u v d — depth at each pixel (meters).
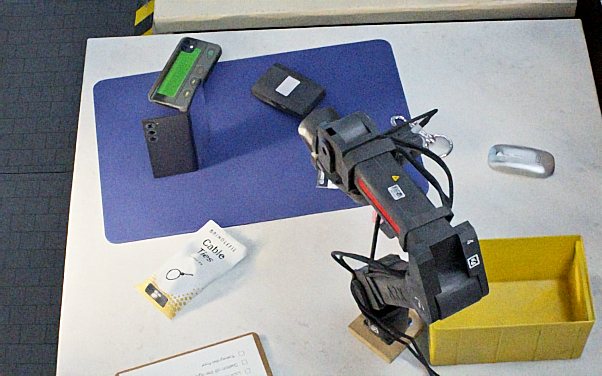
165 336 1.921
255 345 1.902
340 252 1.665
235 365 1.884
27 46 3.406
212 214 2.041
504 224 2.012
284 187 2.065
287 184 2.069
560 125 2.120
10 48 3.403
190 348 1.908
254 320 1.931
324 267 1.980
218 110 2.161
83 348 1.914
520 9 2.296
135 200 2.062
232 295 1.958
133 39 2.266
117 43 2.262
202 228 2.025
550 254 1.888
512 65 2.198
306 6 2.294
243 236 2.019
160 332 1.925
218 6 2.303
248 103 2.167
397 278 1.614
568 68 2.190
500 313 1.916
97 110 2.172
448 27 2.253
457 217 2.023
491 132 2.116
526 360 1.867
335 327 1.919
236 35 2.261
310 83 2.149
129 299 1.960
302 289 1.959
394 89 2.173
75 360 1.903
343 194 2.053
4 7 3.485
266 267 1.984
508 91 2.165
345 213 2.036
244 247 1.999
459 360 1.859
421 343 1.898
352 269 1.804
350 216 2.032
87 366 1.896
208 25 2.316
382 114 2.143
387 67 2.201
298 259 1.990
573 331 1.789
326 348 1.899
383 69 2.199
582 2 2.574
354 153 1.619
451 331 1.775
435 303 1.543
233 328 1.925
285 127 2.135
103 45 2.261
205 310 1.945
